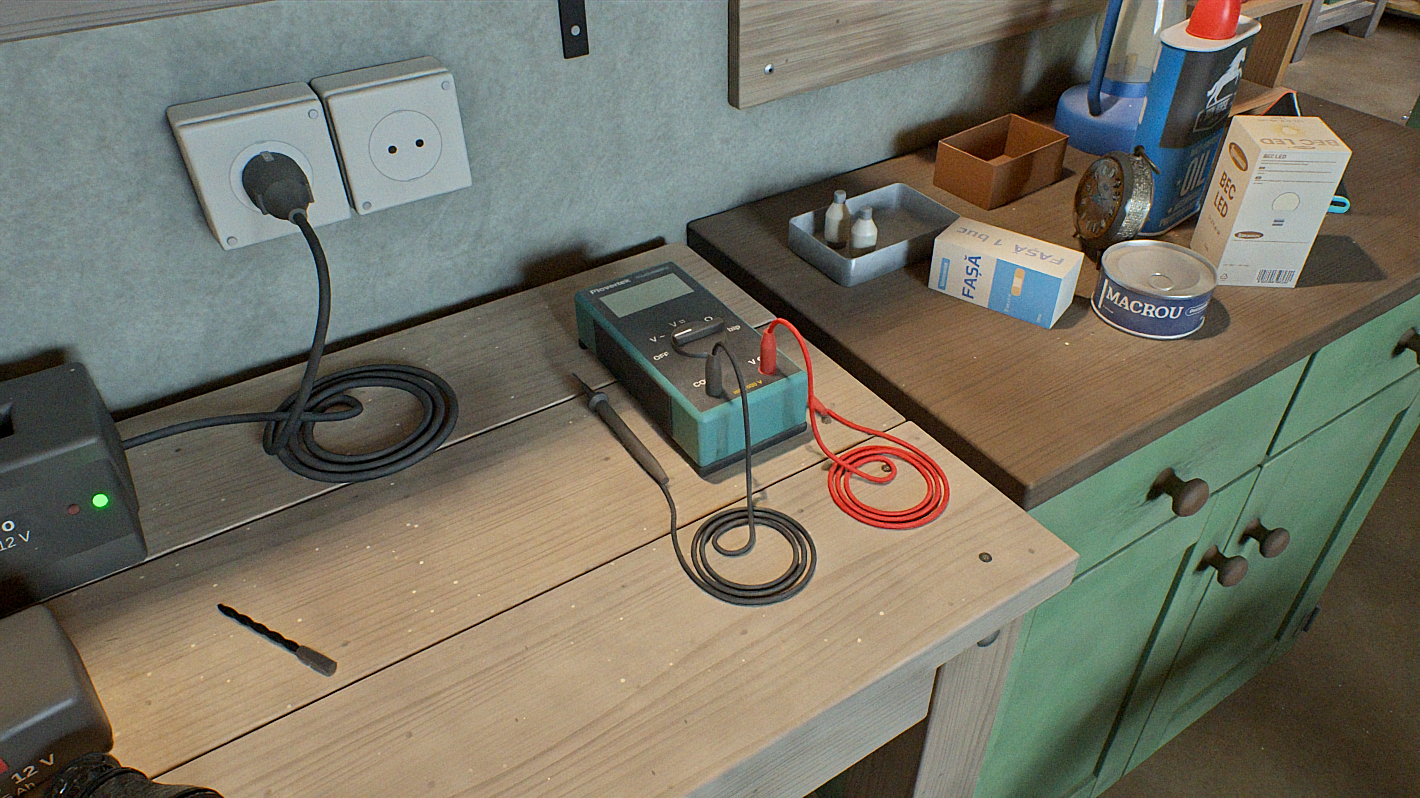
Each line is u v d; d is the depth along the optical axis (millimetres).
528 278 834
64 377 607
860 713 520
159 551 582
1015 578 562
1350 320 781
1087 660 945
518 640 530
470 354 736
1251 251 783
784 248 856
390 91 646
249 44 624
